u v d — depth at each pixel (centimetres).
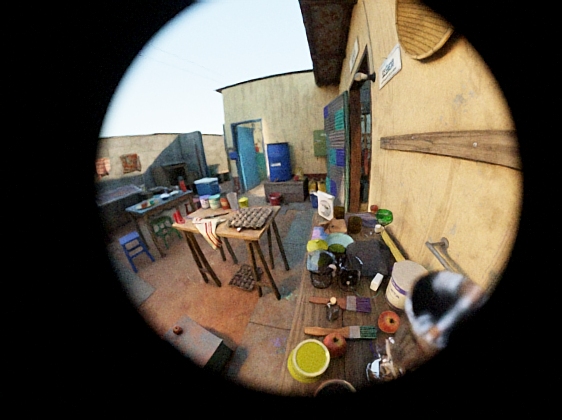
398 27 36.6
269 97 318.1
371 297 38.9
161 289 96.0
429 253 39.5
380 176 89.6
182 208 309.2
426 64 33.3
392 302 33.6
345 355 23.4
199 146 377.9
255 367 52.6
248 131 423.3
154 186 299.3
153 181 296.4
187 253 156.2
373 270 47.0
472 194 24.4
